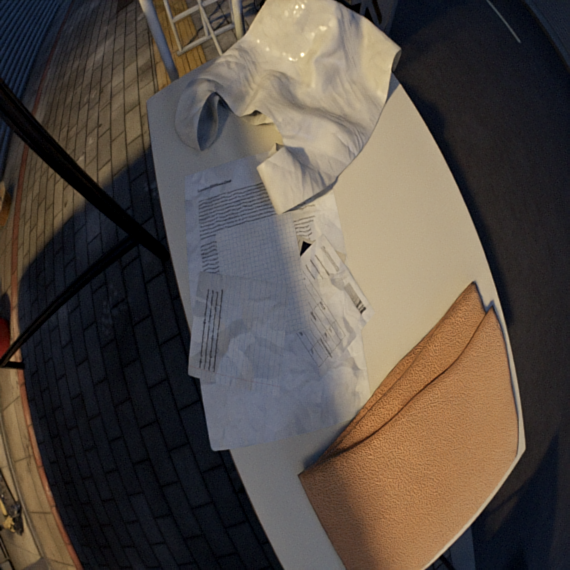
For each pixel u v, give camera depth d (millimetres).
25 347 827
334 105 352
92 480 727
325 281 305
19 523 543
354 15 317
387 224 320
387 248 314
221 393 285
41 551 552
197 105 301
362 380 285
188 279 310
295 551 245
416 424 252
